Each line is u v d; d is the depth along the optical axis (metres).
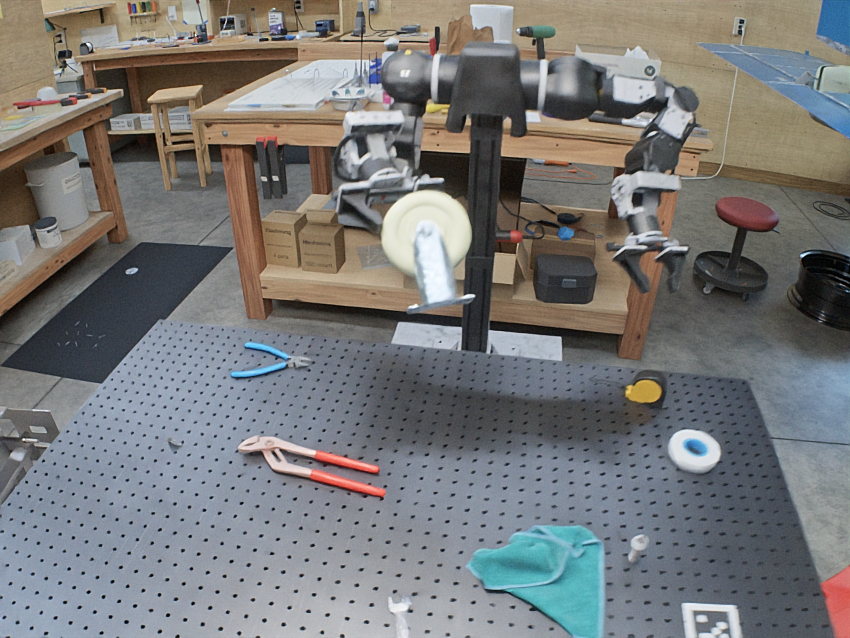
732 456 0.942
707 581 0.748
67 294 2.758
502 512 0.858
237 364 1.141
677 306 2.700
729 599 0.722
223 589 0.740
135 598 0.717
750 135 4.086
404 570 0.775
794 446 1.935
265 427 0.998
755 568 0.759
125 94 4.649
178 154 4.598
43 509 0.827
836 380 2.242
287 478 0.906
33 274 2.566
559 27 3.940
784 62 2.492
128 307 2.633
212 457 0.937
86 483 0.877
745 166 4.225
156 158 4.537
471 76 1.047
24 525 0.798
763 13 3.581
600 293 2.343
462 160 2.861
